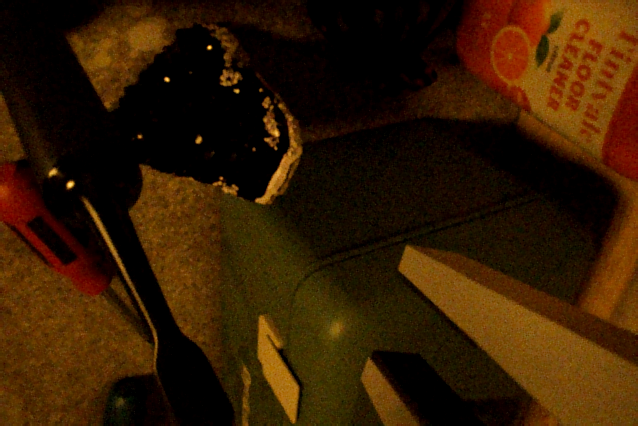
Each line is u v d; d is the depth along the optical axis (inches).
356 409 14.49
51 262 15.19
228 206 17.11
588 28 14.80
